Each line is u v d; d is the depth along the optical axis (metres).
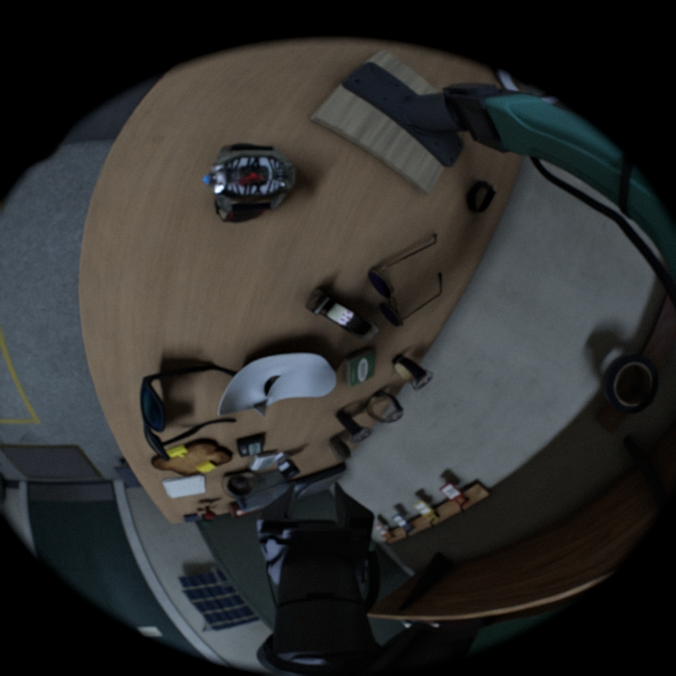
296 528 0.141
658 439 0.141
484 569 0.311
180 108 0.070
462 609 0.183
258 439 0.410
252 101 0.094
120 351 0.196
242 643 0.411
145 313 0.192
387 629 0.309
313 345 0.352
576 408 0.313
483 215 0.353
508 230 0.387
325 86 0.099
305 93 0.102
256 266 0.229
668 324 0.134
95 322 0.162
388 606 0.354
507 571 0.237
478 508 0.450
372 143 0.167
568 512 0.268
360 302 0.344
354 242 0.269
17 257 0.306
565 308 0.327
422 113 0.121
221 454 0.388
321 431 0.552
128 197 0.113
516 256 0.388
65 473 0.933
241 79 0.065
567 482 0.296
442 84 0.108
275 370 0.327
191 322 0.229
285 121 0.125
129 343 0.198
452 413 0.533
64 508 0.759
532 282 0.373
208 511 0.477
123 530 0.950
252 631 0.558
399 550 0.622
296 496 0.751
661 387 0.156
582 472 0.275
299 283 0.271
